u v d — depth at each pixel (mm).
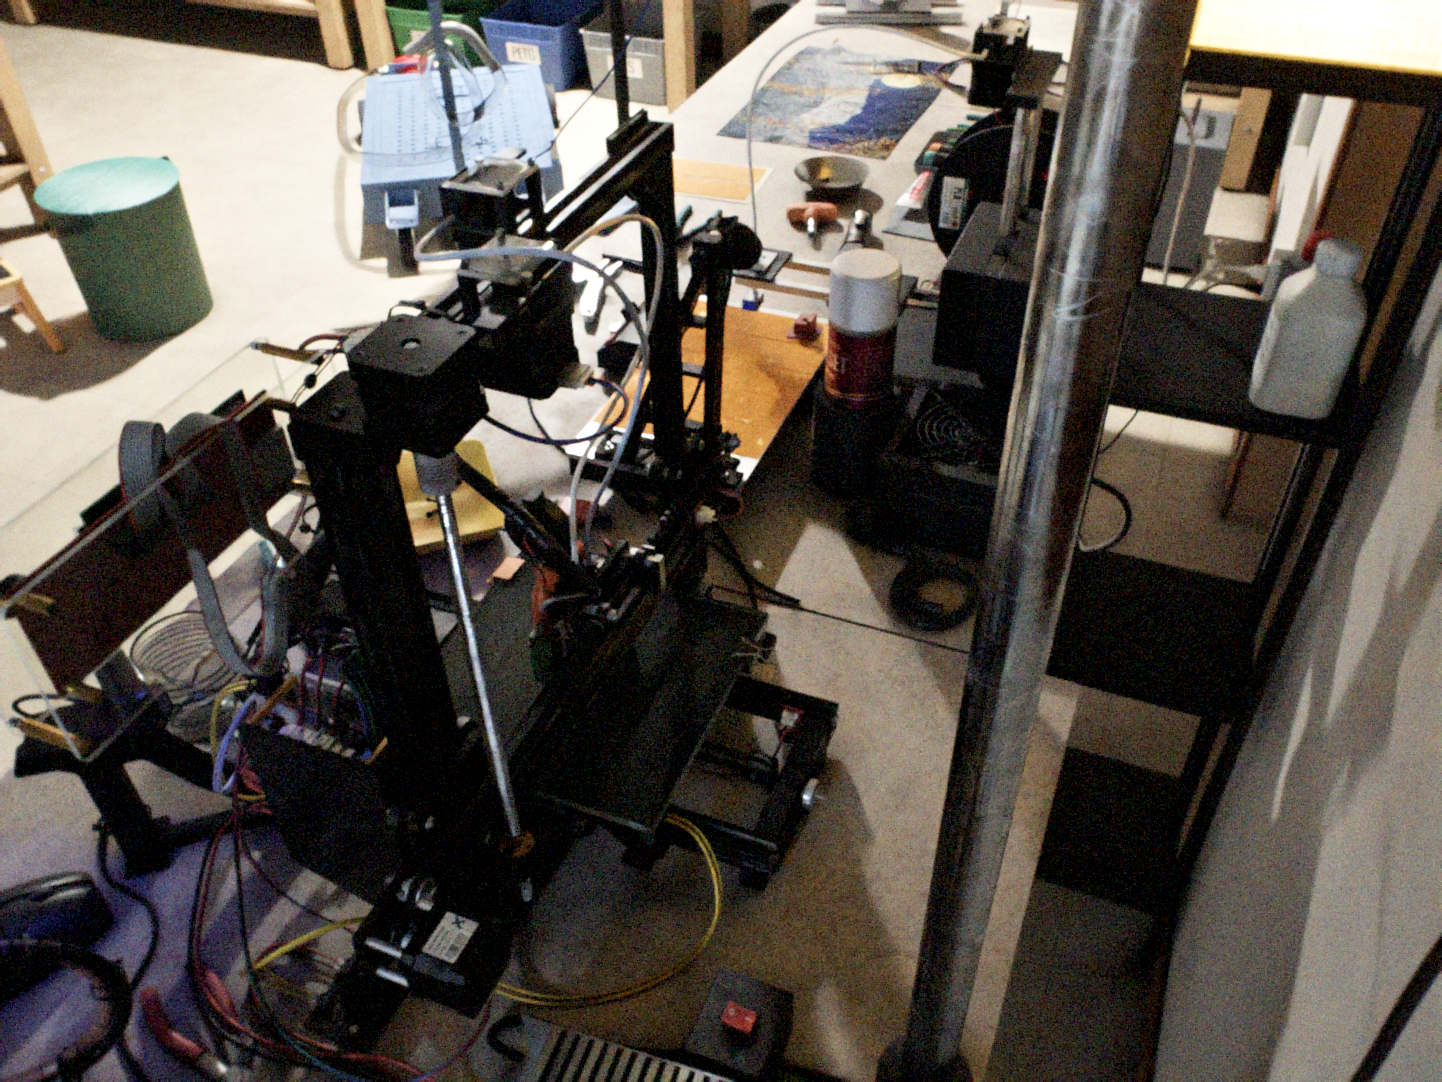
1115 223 283
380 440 523
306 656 1028
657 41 3840
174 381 2759
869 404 1118
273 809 760
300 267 3174
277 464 566
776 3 4159
